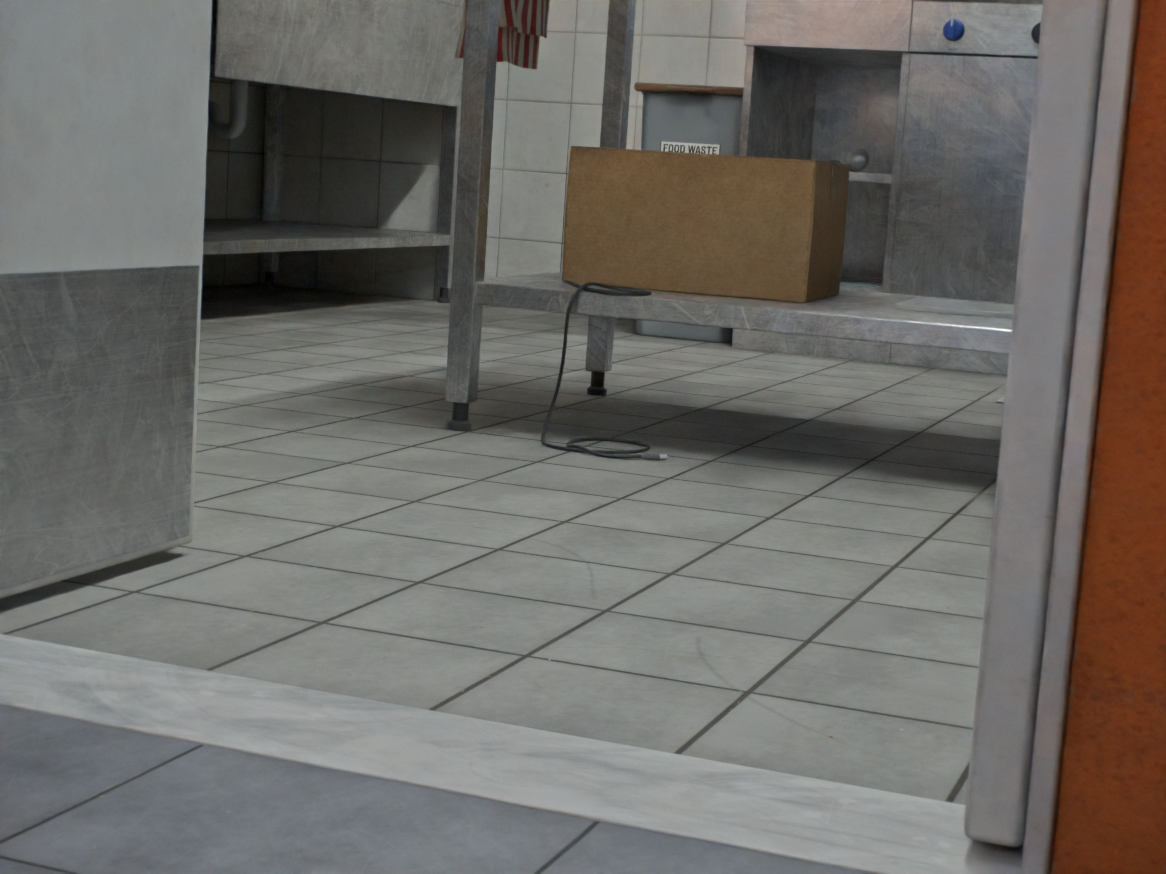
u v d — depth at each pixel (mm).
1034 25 4256
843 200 3149
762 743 1424
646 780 1314
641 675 1594
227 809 1209
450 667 1580
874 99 5069
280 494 2317
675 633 1746
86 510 1761
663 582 1960
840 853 1195
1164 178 1044
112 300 1763
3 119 1590
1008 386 1165
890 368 4429
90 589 1770
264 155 5773
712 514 2372
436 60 5241
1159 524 1065
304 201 5741
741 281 2953
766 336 4653
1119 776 1088
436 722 1417
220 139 5538
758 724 1473
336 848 1153
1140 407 1062
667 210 2975
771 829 1231
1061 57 1131
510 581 1919
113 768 1273
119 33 1730
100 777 1253
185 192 1860
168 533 1896
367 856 1143
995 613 1181
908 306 2919
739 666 1643
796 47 4469
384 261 5666
